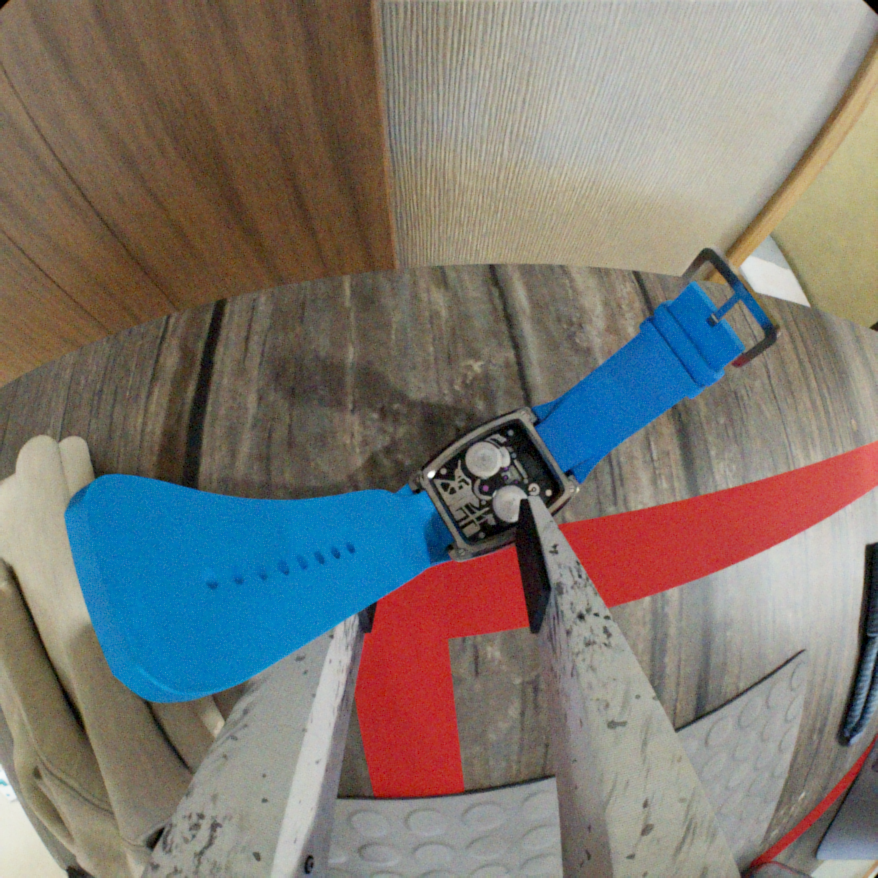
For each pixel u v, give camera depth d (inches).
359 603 1.98
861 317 30.33
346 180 6.76
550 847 3.06
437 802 3.44
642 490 4.86
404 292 5.70
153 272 8.04
